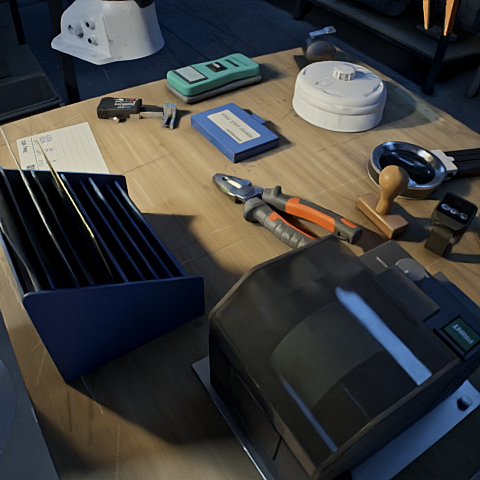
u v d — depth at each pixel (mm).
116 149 607
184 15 3245
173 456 337
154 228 506
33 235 399
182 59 2705
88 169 574
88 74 2550
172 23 3125
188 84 673
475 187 581
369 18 2766
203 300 415
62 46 821
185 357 398
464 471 331
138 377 382
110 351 382
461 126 688
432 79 2465
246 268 471
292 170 587
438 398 326
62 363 354
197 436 349
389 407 235
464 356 309
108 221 446
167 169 579
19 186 414
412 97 743
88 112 671
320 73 666
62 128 639
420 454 339
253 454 338
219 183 546
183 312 408
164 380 382
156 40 816
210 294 447
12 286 442
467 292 458
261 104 700
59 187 413
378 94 638
